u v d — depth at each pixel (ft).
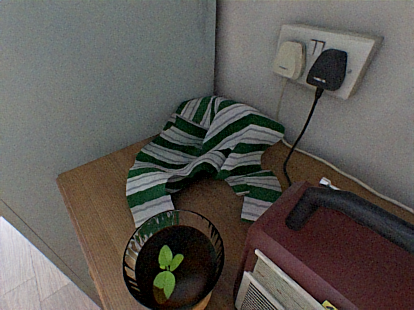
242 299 0.673
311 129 1.461
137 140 1.739
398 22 0.943
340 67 1.014
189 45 1.604
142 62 1.442
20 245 3.659
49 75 1.157
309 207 0.418
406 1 0.904
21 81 1.099
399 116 1.067
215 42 1.817
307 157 1.458
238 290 0.678
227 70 1.844
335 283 0.402
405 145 1.097
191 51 1.642
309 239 0.467
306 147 1.550
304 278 0.422
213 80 1.941
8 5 0.951
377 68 1.056
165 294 0.577
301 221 0.453
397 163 1.156
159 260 0.636
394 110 1.072
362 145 1.251
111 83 1.382
